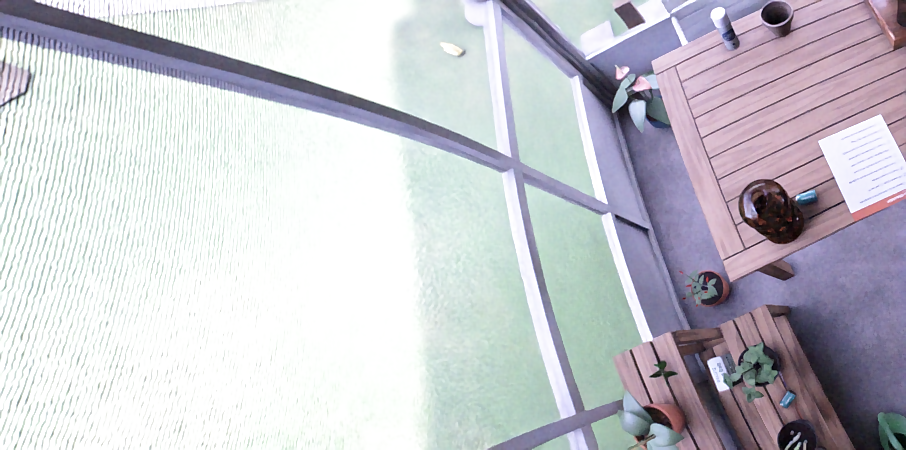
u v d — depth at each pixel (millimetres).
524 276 983
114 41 555
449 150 898
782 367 1452
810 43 1484
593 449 872
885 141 1365
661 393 1074
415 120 806
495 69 1186
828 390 1804
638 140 2169
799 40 1483
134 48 564
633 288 1534
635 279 1620
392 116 763
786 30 1453
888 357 1850
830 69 1446
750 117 1394
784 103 1408
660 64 1461
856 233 2023
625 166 2060
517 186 1067
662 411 957
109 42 554
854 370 1833
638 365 1096
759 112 1399
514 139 1137
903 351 1858
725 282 1835
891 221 2040
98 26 554
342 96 702
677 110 1404
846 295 1936
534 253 1024
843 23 1505
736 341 1478
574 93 1766
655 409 973
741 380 1621
